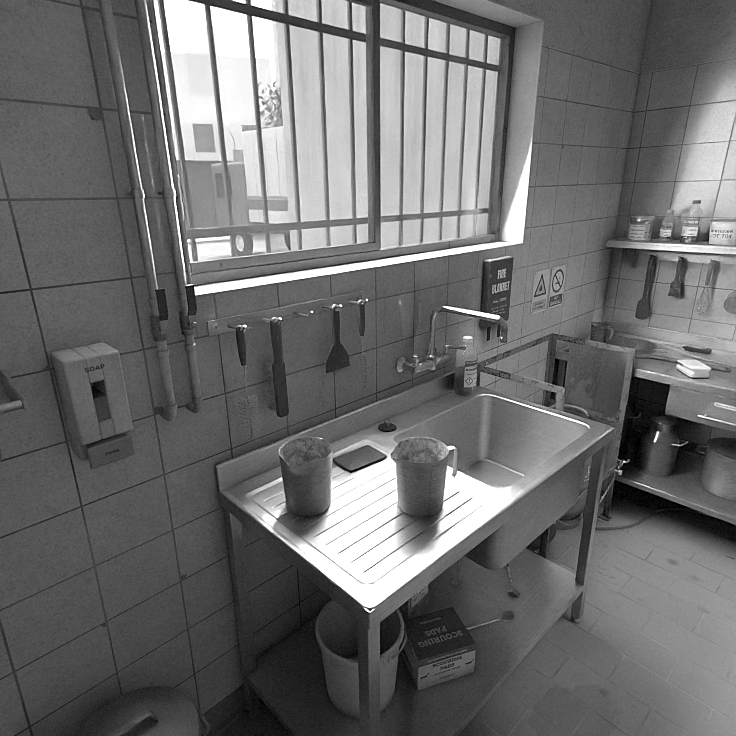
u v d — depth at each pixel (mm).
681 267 2771
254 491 1506
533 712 1797
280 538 1299
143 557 1403
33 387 1127
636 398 3151
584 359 2676
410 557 1228
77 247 1122
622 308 3082
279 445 1615
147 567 1419
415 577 1167
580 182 2590
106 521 1309
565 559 2499
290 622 1868
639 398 3137
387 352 1892
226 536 1579
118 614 1395
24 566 1203
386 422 1859
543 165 2321
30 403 1131
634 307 3032
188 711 1359
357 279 1705
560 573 2130
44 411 1153
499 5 1876
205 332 1372
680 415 2434
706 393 2336
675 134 2697
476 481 1534
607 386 2624
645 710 1804
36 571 1223
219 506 1535
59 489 1214
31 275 1078
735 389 2255
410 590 1163
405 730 1537
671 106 2682
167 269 1265
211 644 1638
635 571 2423
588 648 2032
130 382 1267
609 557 2512
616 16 2450
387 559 1231
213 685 1684
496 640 1826
